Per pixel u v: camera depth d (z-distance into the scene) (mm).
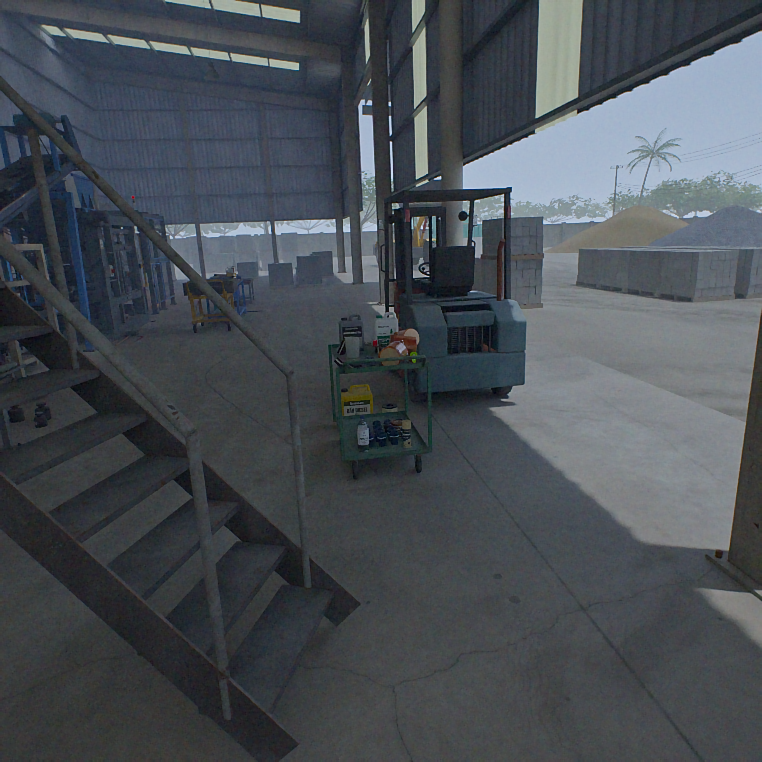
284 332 10265
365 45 16040
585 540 3009
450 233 7573
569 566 2783
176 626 1894
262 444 4628
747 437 2564
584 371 6569
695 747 1804
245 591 2066
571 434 4569
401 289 6702
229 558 2287
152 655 1769
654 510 3298
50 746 1905
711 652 2196
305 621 2176
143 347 9313
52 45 20560
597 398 5507
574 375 6408
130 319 11408
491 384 5266
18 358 7262
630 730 1871
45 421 5337
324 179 26534
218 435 4890
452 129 7230
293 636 2097
